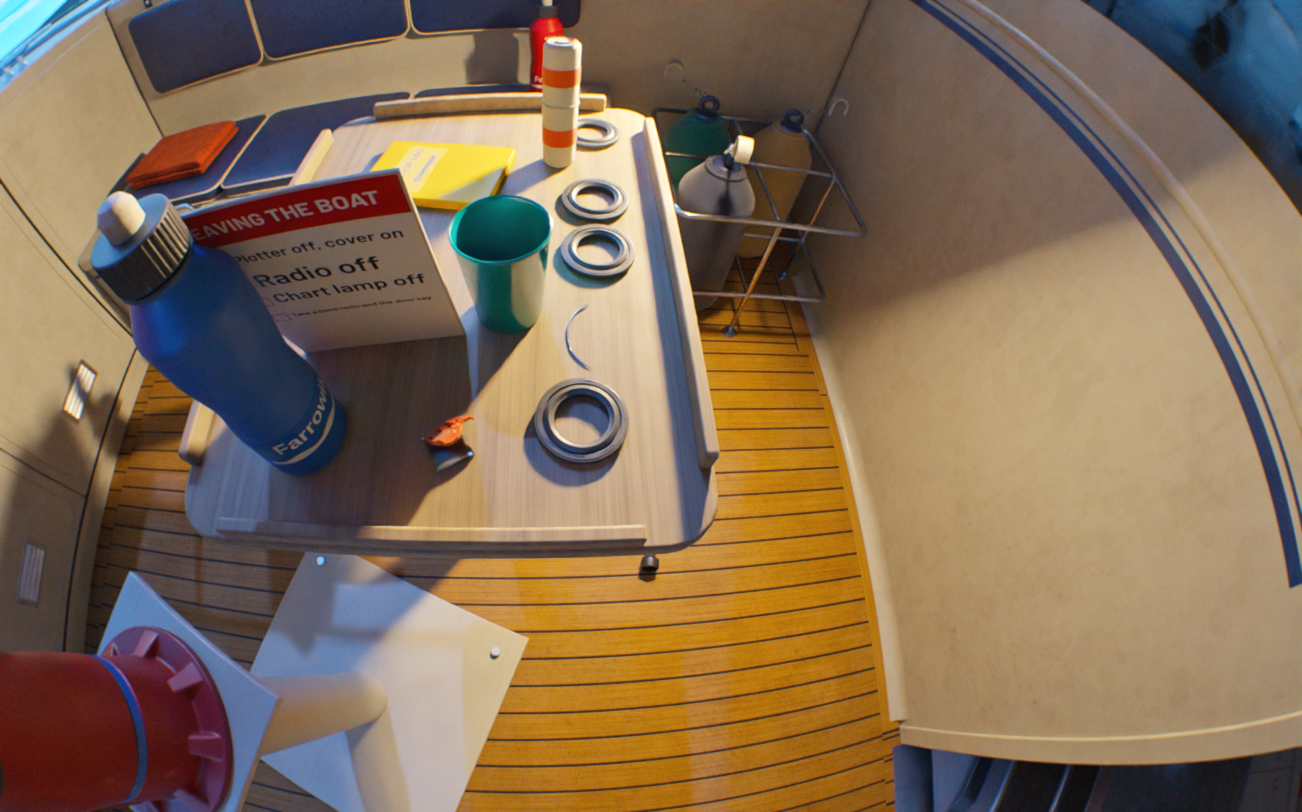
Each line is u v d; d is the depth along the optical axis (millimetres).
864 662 927
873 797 777
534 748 806
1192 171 257
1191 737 219
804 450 1159
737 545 1035
